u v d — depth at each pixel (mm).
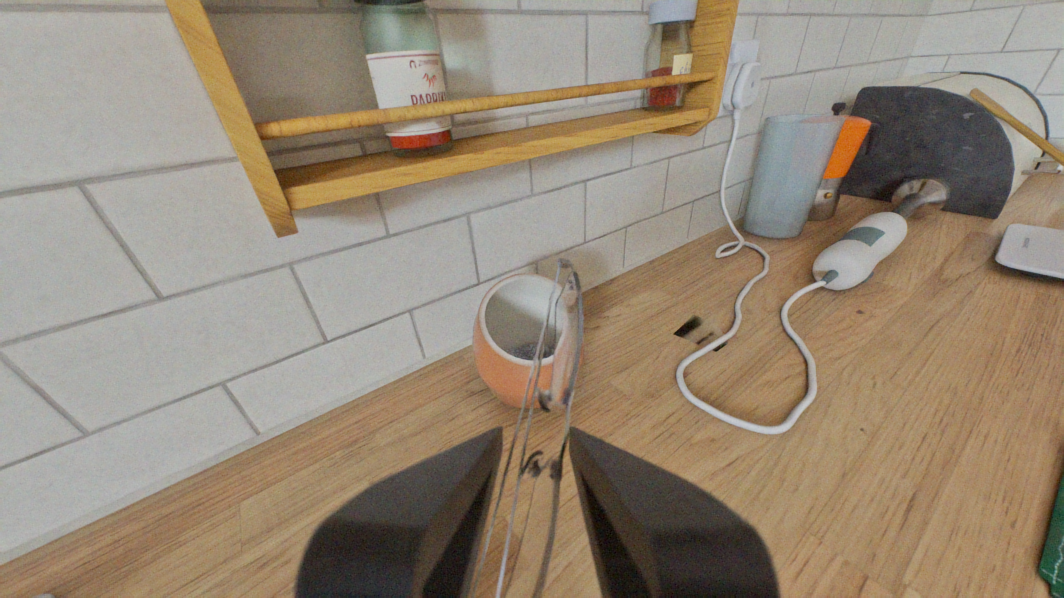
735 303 432
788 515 236
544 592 210
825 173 591
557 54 335
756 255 539
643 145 449
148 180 216
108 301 227
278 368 302
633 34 375
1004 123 578
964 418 287
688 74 347
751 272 498
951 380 320
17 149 185
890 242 459
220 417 291
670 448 282
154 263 232
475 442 115
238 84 222
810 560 215
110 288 225
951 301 414
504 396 310
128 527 258
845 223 613
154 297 239
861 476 254
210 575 229
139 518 263
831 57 635
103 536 254
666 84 335
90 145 198
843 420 293
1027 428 276
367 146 275
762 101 564
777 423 295
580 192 419
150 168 215
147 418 263
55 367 225
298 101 242
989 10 743
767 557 61
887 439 277
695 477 262
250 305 272
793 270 495
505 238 384
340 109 257
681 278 497
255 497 271
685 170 519
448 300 373
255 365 291
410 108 220
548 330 372
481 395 342
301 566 61
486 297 304
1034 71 728
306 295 292
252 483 281
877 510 235
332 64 244
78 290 217
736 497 248
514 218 380
